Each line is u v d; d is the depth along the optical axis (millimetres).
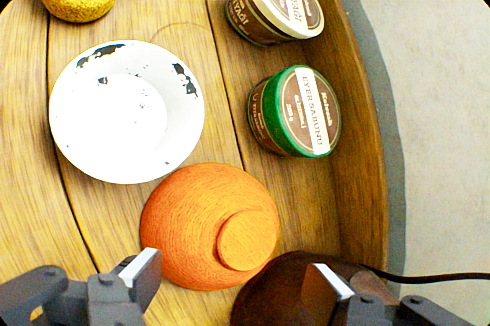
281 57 271
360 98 260
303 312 172
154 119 180
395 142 273
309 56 292
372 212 284
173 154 164
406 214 279
